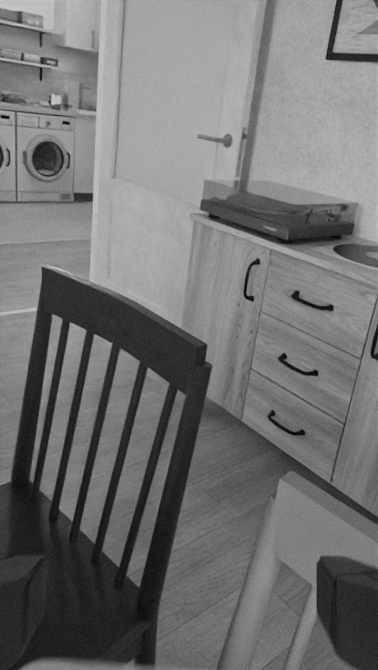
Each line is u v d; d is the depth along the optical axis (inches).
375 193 73.71
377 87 71.30
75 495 66.42
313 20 76.98
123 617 31.67
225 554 60.83
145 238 106.43
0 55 208.51
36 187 219.08
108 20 102.67
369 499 61.88
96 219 119.65
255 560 19.54
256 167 88.99
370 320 58.10
